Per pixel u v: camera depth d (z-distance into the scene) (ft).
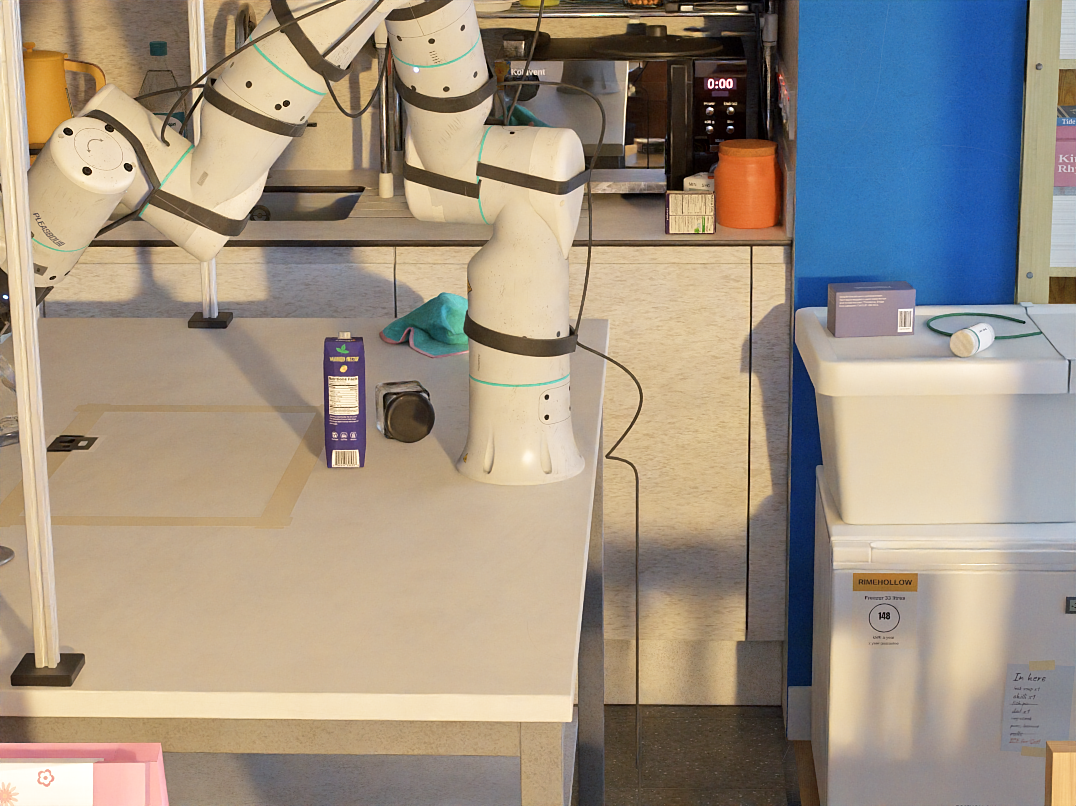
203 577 8.823
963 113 13.453
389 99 15.961
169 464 10.147
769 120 14.911
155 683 7.869
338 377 9.956
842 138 13.521
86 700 7.820
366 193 15.278
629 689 14.945
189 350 11.945
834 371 12.423
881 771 12.840
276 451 10.308
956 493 12.745
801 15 13.350
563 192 9.531
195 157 8.884
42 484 7.736
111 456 10.264
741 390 14.147
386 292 14.087
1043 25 13.279
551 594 8.616
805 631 14.312
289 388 11.259
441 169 9.591
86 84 16.027
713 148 14.804
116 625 8.370
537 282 9.671
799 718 14.409
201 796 12.001
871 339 12.982
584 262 14.038
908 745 12.794
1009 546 12.580
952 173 13.545
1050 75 13.350
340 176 15.840
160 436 10.539
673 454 14.270
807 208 13.636
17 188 7.479
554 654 8.072
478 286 9.733
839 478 12.752
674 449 14.262
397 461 10.153
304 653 8.104
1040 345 12.823
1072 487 12.737
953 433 12.617
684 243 13.862
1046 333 13.065
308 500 9.667
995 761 12.795
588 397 11.059
